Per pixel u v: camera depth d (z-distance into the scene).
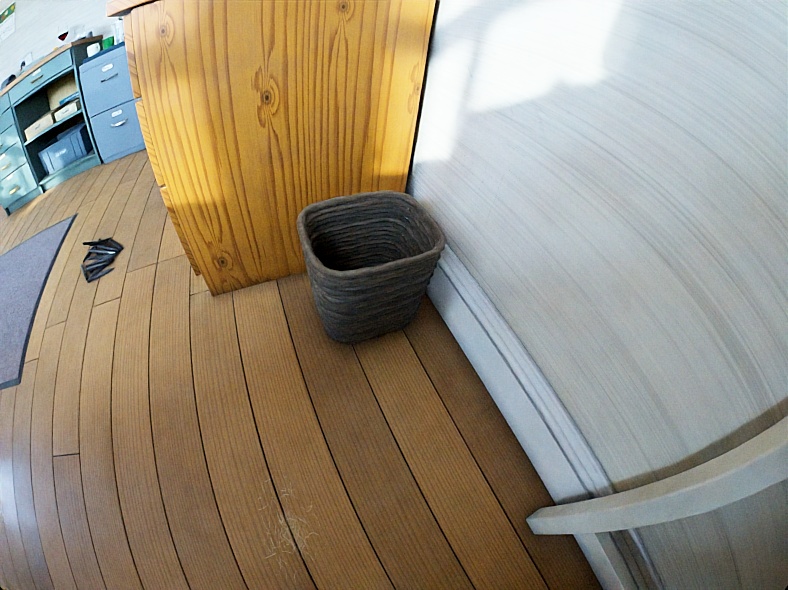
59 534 0.200
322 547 0.403
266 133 0.505
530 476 0.521
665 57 0.165
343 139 0.588
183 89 0.362
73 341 0.547
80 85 0.818
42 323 0.541
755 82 0.079
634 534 0.287
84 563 0.191
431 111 0.603
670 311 0.260
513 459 0.547
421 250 0.654
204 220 0.571
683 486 0.171
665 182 0.232
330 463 0.516
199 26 0.295
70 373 0.486
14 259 0.659
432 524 0.453
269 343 0.671
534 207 0.436
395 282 0.564
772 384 0.122
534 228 0.449
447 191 0.644
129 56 0.264
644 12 0.154
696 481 0.156
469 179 0.564
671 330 0.261
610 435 0.366
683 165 0.203
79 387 0.474
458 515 0.466
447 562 0.400
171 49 0.298
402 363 0.680
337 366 0.657
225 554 0.352
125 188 1.057
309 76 0.457
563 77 0.302
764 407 0.128
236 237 0.644
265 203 0.618
